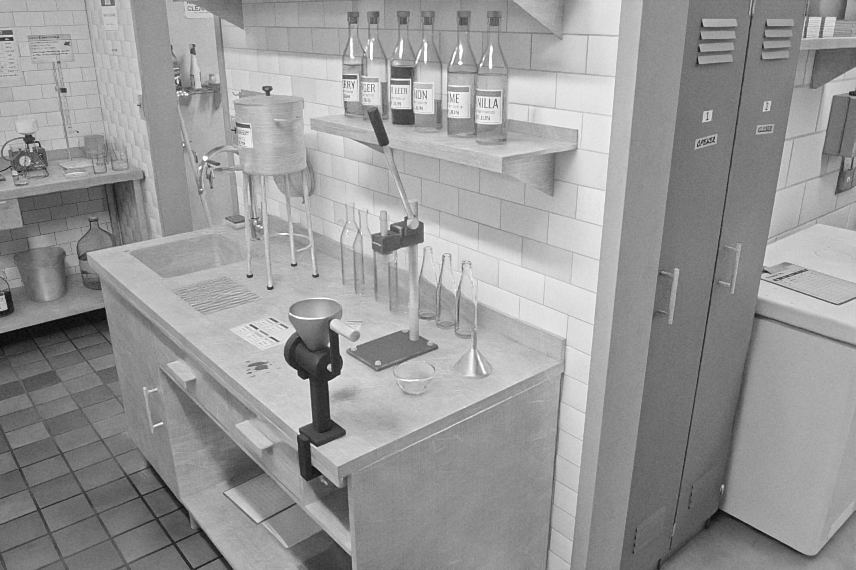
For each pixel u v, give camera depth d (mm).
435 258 1979
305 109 2329
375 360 1662
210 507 2331
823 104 2843
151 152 3587
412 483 1445
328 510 1524
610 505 1779
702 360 1955
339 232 2347
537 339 1717
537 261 1677
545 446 1733
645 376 1762
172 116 3573
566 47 1464
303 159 2063
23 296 3921
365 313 1950
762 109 1778
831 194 3170
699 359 1940
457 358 1696
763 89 1753
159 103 3513
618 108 1395
